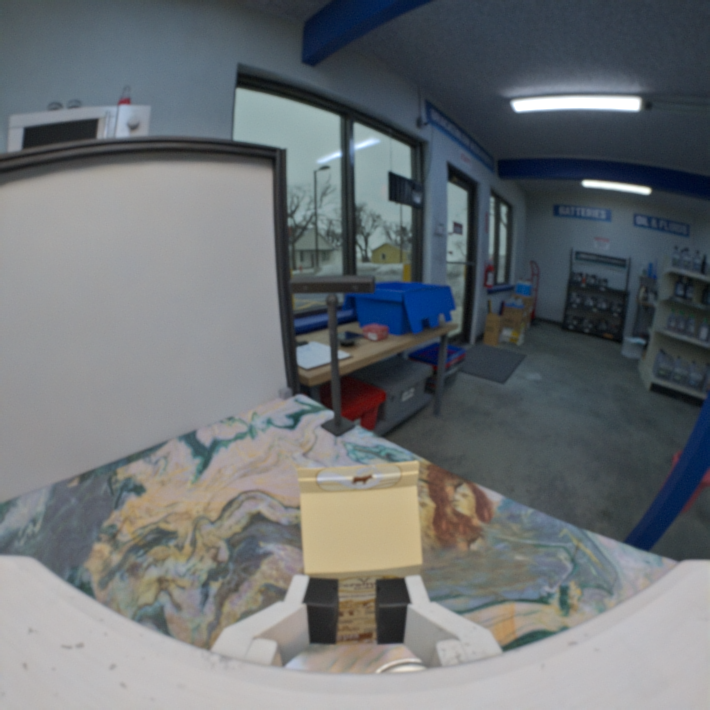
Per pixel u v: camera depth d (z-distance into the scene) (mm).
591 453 1382
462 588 271
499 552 313
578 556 267
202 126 879
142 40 467
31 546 204
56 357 352
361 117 1554
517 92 1464
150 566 271
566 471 1288
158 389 535
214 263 565
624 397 1980
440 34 970
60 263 322
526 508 380
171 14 464
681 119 718
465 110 2004
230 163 513
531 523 349
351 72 1268
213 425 644
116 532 308
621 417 1687
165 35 518
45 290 310
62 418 374
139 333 481
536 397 2155
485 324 3842
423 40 1061
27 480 302
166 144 378
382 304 1451
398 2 553
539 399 2118
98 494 372
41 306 310
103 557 255
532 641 176
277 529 375
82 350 394
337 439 602
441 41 1042
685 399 1658
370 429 1603
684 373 1650
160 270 482
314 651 202
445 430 1808
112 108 405
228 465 509
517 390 2302
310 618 57
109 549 273
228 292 609
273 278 686
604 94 988
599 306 3818
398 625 57
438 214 2331
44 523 258
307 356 1163
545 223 4413
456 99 1823
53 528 259
